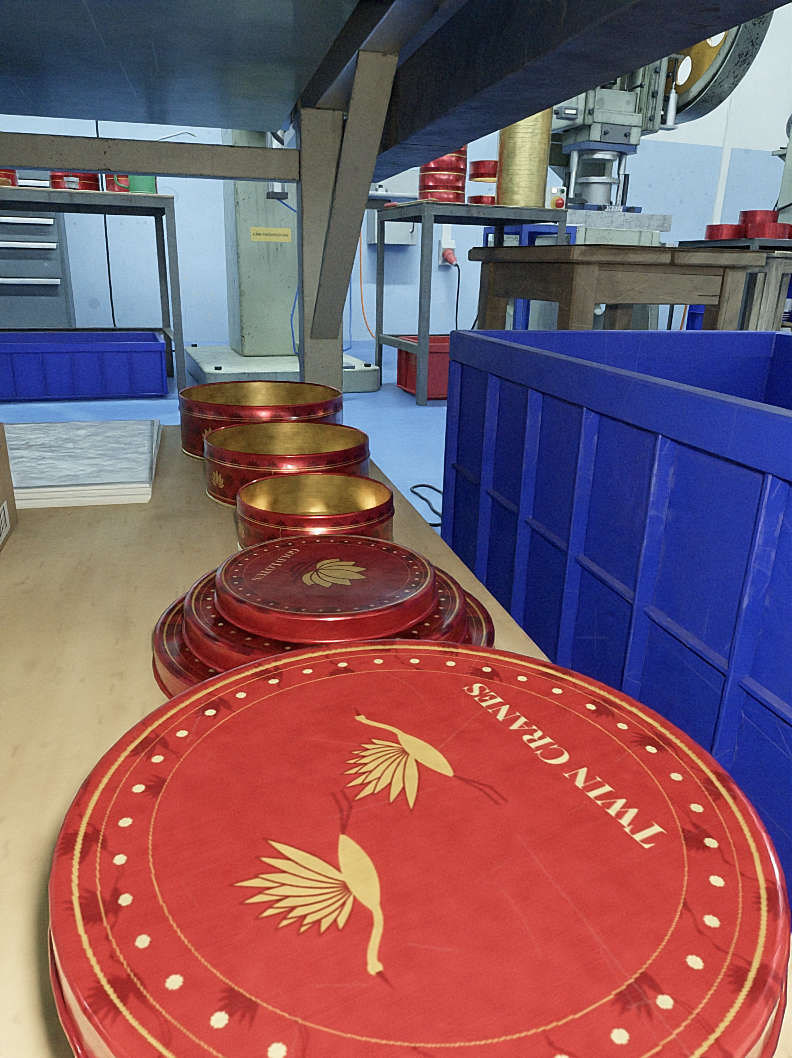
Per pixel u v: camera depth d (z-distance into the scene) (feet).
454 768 0.799
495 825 0.719
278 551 1.588
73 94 3.245
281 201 9.196
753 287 10.432
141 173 3.289
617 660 1.749
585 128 10.638
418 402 8.553
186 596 1.474
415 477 5.643
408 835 0.703
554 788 0.772
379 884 0.647
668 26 1.266
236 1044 0.511
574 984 0.560
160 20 2.218
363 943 0.590
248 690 0.935
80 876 0.647
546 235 10.489
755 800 1.331
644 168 16.868
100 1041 0.517
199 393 3.289
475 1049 0.512
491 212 8.125
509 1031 0.525
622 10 1.202
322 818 0.722
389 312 15.966
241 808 0.733
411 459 6.169
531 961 0.578
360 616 1.300
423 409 8.359
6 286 12.029
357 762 0.805
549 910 0.625
